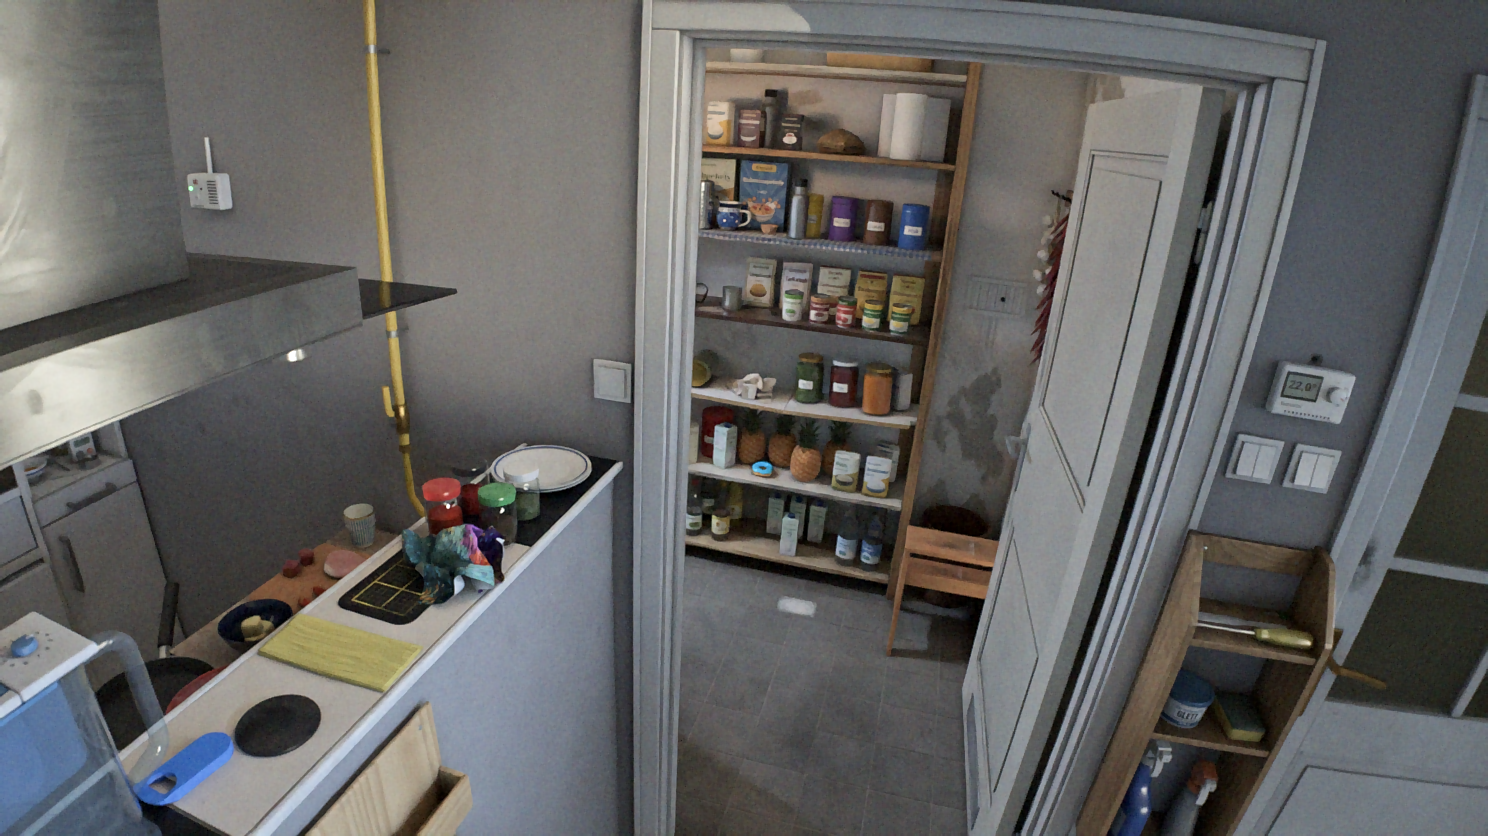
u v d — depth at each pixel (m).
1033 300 2.854
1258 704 1.243
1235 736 1.191
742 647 2.830
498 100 1.288
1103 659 1.360
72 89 0.559
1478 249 0.984
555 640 1.345
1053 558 1.679
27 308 0.561
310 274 0.758
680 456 1.498
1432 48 0.857
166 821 0.647
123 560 1.982
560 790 1.471
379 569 1.084
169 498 1.992
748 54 2.617
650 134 1.224
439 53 1.286
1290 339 1.062
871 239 2.748
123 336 0.544
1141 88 1.767
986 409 3.062
